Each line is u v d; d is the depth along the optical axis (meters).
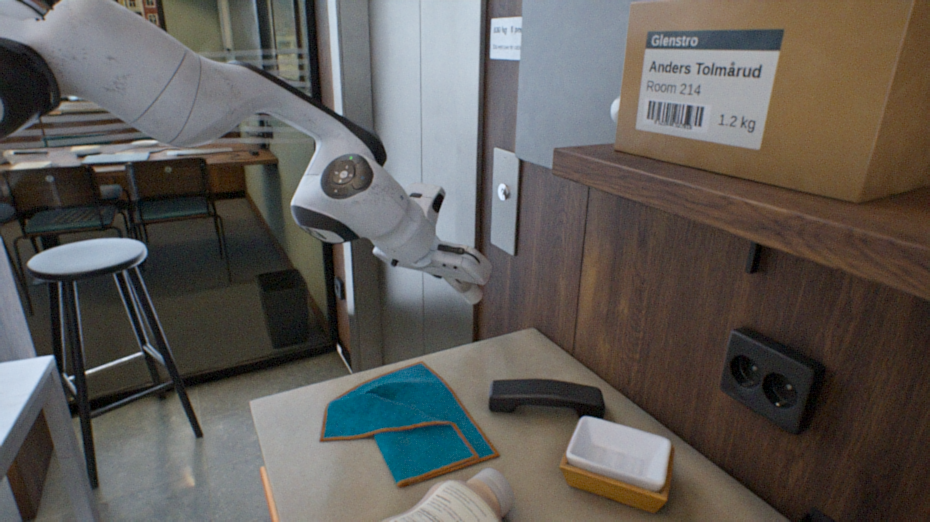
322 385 0.853
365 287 2.192
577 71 0.707
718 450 0.704
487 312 1.213
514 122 1.005
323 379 2.426
